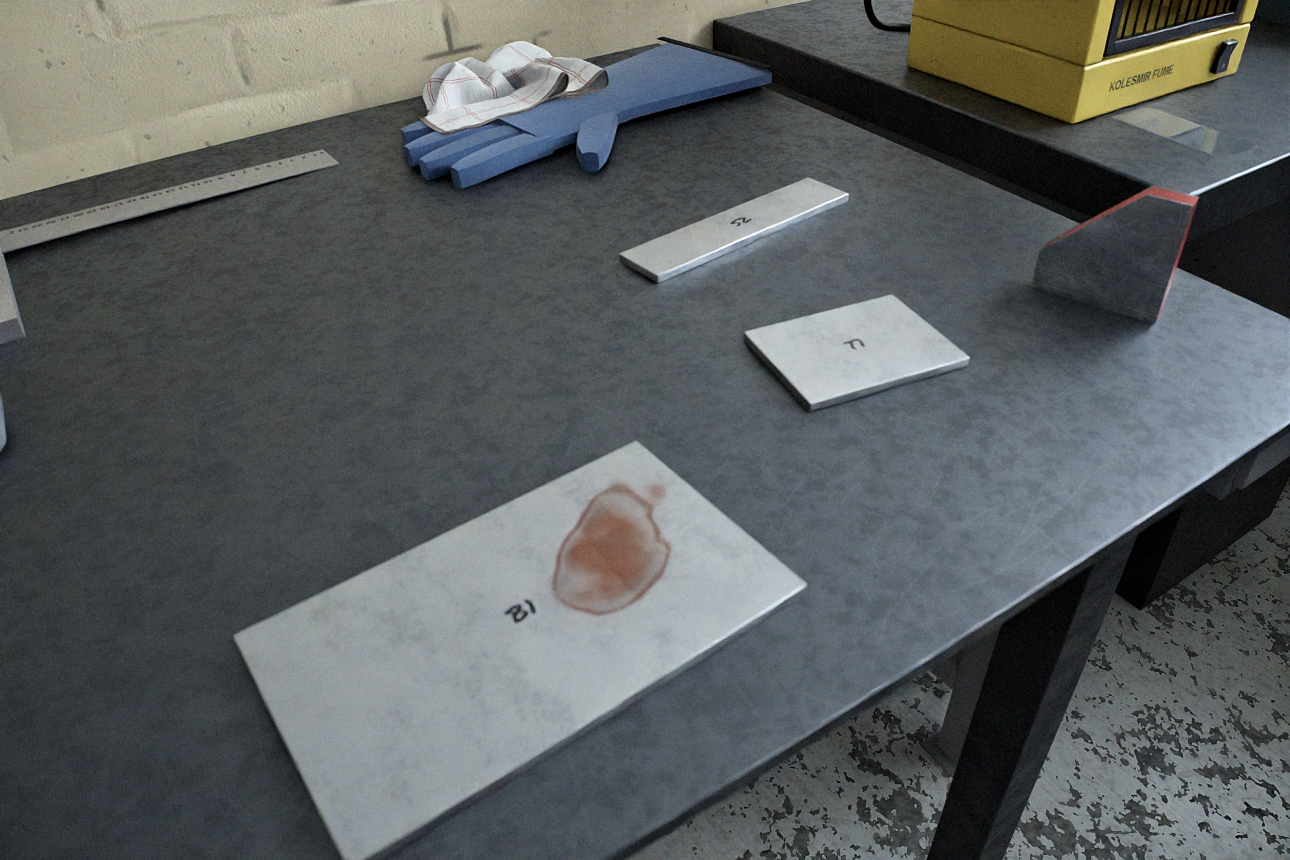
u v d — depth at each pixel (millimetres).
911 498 431
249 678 363
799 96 1053
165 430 492
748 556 398
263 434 486
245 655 364
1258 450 457
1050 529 412
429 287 602
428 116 795
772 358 514
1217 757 1250
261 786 325
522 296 589
